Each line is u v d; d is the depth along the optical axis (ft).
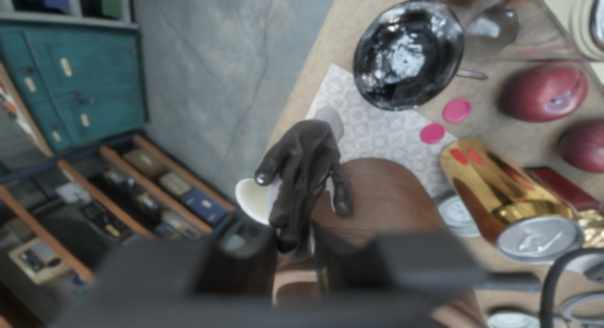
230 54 3.706
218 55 3.822
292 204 0.430
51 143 3.884
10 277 3.601
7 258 3.760
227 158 5.465
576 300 0.894
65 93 3.580
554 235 0.382
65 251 3.458
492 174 0.517
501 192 0.457
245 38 3.417
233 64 3.798
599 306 0.877
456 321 0.320
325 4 2.684
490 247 0.978
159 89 5.091
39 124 3.495
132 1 3.925
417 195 0.647
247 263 0.187
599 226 0.473
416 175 0.935
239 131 4.713
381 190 0.637
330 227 0.550
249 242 0.280
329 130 0.768
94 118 4.417
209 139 5.343
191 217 5.257
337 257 0.213
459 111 0.729
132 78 4.669
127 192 6.231
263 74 3.660
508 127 0.687
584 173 0.647
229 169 5.704
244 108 4.277
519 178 0.461
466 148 0.682
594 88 0.528
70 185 4.689
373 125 0.893
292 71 3.408
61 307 3.756
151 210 5.348
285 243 0.340
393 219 0.516
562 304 0.964
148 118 6.041
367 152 0.977
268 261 0.295
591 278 0.750
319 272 0.336
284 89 3.654
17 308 3.268
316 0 2.699
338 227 0.536
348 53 0.783
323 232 0.332
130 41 4.103
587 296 0.857
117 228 4.269
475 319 0.356
